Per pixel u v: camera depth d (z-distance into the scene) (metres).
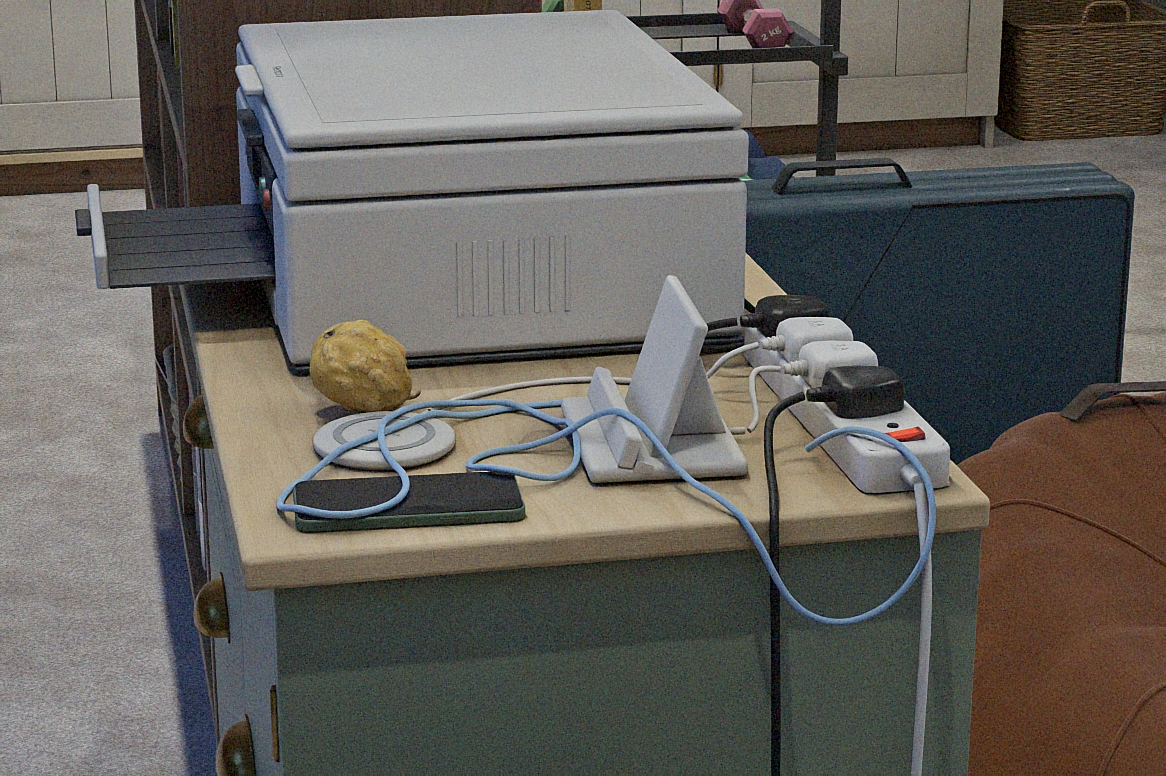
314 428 1.808
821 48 3.750
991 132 5.195
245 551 1.595
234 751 1.950
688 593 1.672
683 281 1.955
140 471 3.447
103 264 1.963
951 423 2.596
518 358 1.958
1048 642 2.106
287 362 1.948
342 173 1.870
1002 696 2.074
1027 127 5.253
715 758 1.717
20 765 2.636
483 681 1.661
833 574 1.691
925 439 1.700
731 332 1.978
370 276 1.900
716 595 1.677
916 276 2.534
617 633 1.671
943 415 2.591
